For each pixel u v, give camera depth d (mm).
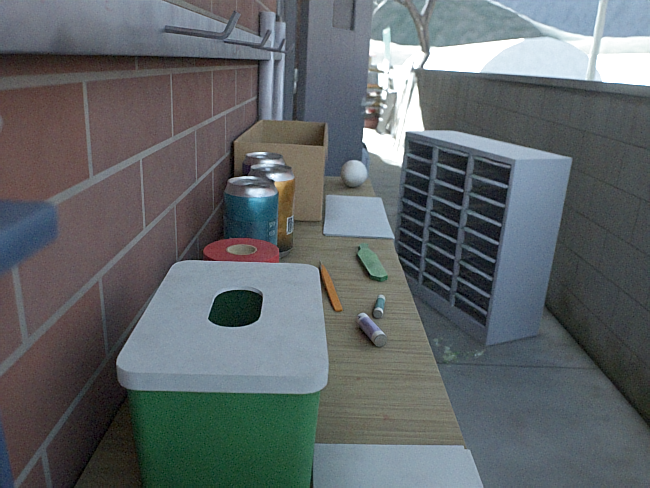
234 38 697
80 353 348
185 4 559
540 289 2541
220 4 740
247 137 996
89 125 344
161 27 387
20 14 205
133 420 297
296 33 2586
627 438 1892
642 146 2112
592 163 2513
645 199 2078
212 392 288
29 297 281
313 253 768
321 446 378
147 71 452
